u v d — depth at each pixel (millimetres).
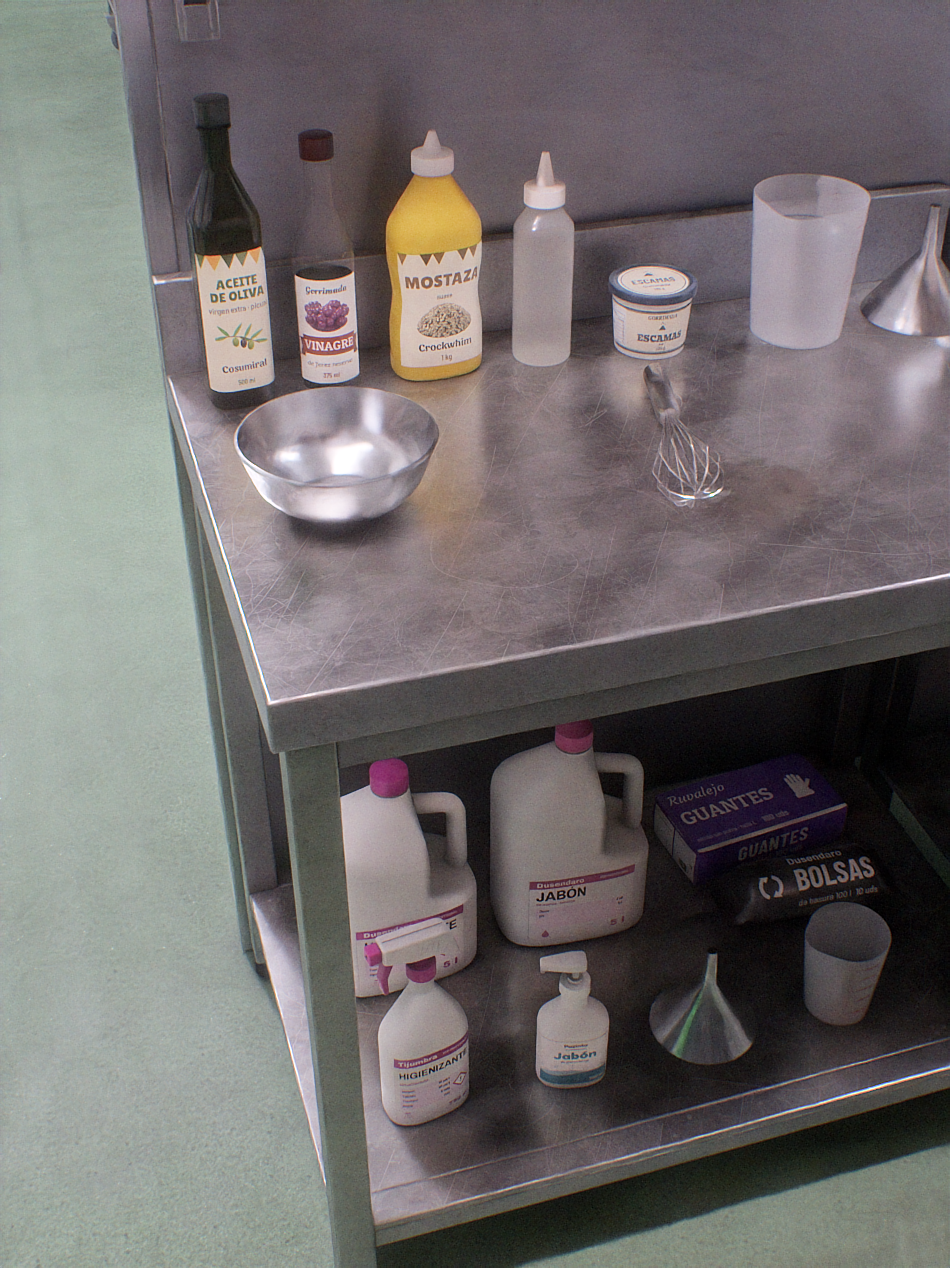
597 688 1205
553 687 1190
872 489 1359
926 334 1608
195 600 1736
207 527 1358
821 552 1277
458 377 1536
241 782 1833
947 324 1610
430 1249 1724
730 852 1932
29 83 5292
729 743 2127
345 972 1325
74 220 4246
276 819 1961
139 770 2386
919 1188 1783
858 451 1414
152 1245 1728
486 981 1823
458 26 1453
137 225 4211
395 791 1682
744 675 1267
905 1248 1720
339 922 1287
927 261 1610
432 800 1730
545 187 1460
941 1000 1795
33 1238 1734
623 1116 1668
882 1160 1815
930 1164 1809
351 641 1179
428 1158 1626
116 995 2023
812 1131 1849
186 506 1663
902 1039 1749
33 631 2683
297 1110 1877
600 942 1872
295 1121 1864
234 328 1430
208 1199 1776
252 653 1168
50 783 2362
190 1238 1735
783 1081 1704
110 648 2642
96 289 3864
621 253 1614
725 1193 1781
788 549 1281
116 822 2292
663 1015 1755
